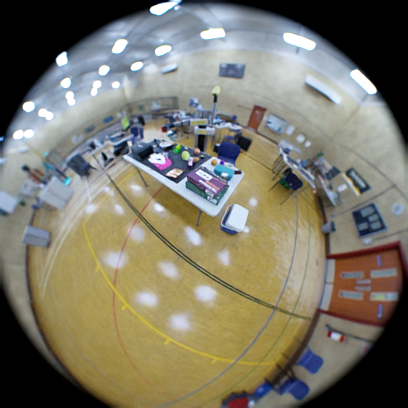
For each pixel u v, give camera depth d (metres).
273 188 2.003
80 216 1.121
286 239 1.418
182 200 1.545
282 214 1.670
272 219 1.577
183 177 0.798
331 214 1.554
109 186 1.548
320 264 1.177
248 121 4.432
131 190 1.545
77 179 1.595
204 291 0.992
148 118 5.503
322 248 1.384
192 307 0.874
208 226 1.395
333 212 1.481
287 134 3.481
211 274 1.098
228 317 0.824
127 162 1.957
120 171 1.781
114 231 1.166
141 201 1.461
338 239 1.043
